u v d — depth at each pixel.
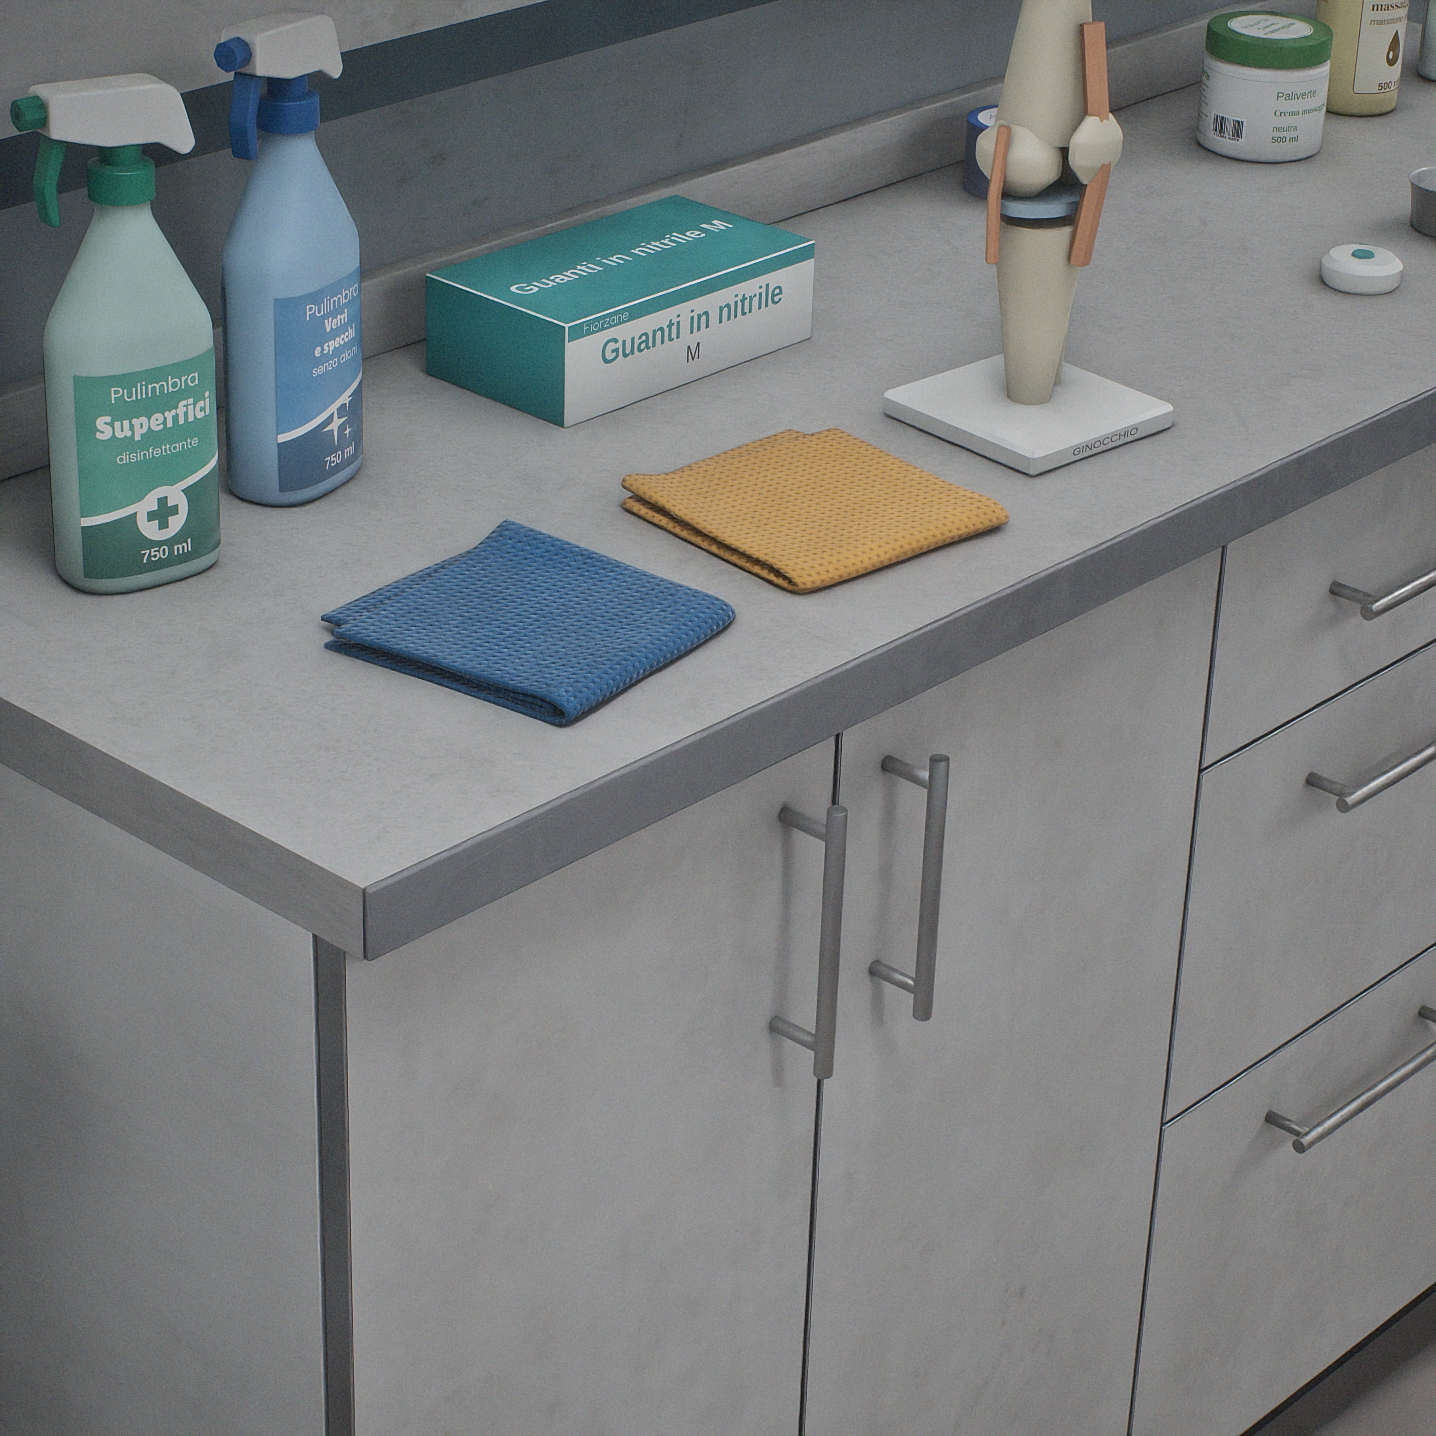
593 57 2.243
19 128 1.727
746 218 2.217
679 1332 1.923
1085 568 1.936
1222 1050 2.294
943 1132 2.062
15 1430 1.971
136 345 1.785
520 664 1.759
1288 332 2.253
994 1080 2.087
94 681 1.753
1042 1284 2.216
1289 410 2.132
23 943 1.795
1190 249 2.390
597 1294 1.852
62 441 1.808
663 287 2.099
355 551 1.903
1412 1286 2.658
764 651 1.809
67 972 1.775
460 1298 1.763
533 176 2.238
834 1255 2.017
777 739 1.772
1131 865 2.124
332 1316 1.711
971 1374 2.186
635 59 2.273
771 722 1.763
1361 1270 2.577
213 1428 1.821
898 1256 2.071
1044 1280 2.216
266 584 1.862
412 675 1.769
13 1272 1.914
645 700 1.755
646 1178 1.850
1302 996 2.355
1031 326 2.052
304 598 1.848
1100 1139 2.210
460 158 2.184
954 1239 2.114
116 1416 1.887
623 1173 1.833
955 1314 2.145
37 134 1.931
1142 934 2.162
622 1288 1.867
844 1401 2.080
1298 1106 2.406
